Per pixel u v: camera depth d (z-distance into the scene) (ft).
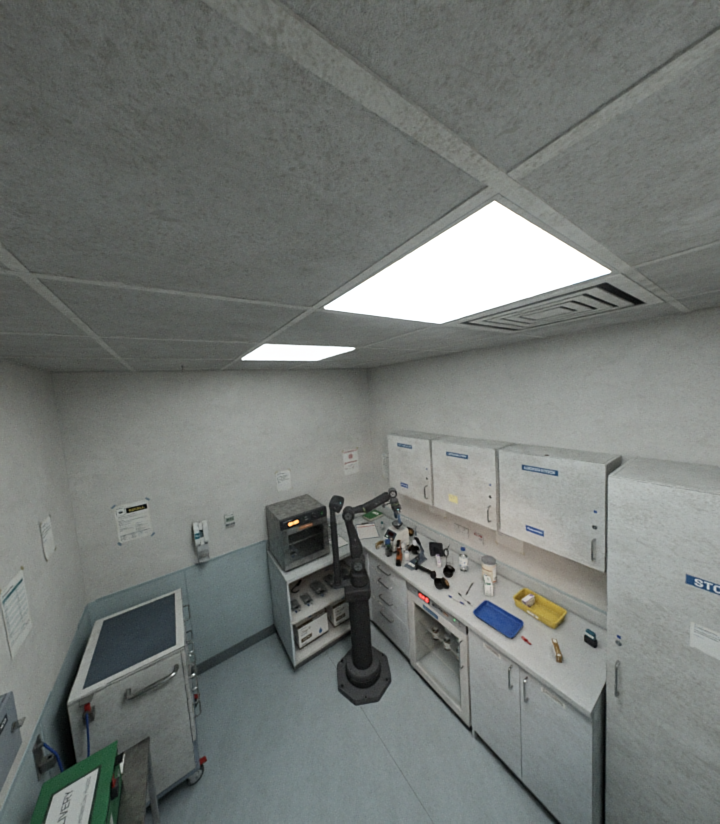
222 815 5.346
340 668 7.884
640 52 0.762
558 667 4.828
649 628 3.879
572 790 4.561
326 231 1.506
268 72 0.750
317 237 1.558
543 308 3.390
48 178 1.044
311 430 9.946
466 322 4.035
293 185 1.160
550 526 5.374
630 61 0.782
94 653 5.423
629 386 4.901
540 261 2.057
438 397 8.405
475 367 7.300
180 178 1.085
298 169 1.080
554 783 4.792
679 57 0.771
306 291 2.363
